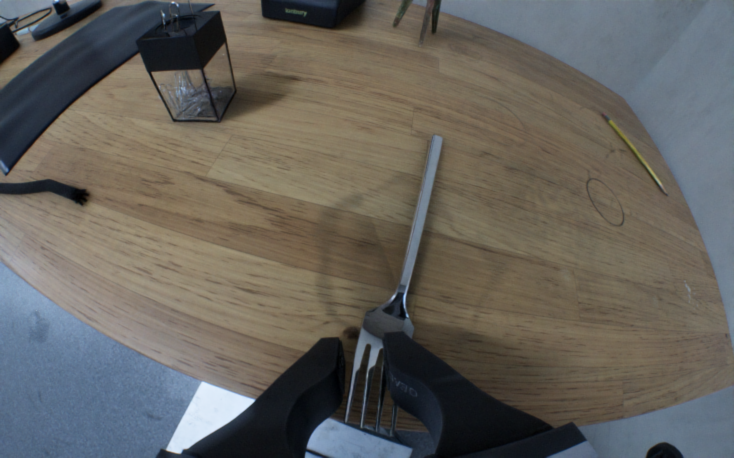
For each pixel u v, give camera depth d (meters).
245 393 0.102
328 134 0.188
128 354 0.743
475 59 0.304
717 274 0.202
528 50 0.385
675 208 0.243
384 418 0.105
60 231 0.117
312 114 0.196
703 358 0.134
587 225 0.187
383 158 0.183
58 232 0.117
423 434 0.783
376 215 0.159
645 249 0.188
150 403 0.679
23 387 0.522
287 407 0.069
